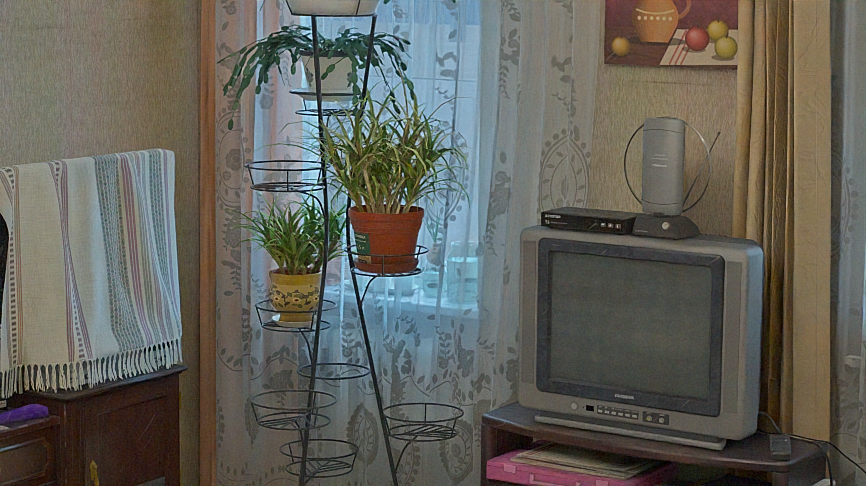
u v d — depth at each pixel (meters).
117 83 5.656
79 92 5.532
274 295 5.132
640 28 5.106
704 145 4.658
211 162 5.828
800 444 4.690
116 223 5.247
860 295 4.883
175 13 5.834
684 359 4.644
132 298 5.282
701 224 5.094
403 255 4.873
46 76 5.421
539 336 4.837
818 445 4.657
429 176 4.948
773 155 4.803
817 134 4.722
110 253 5.206
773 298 4.818
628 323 4.711
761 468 4.541
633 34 5.119
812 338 4.791
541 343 4.836
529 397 4.879
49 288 5.027
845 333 4.915
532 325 4.849
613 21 5.145
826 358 4.800
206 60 5.807
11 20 5.295
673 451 4.618
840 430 4.952
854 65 4.823
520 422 4.880
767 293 4.847
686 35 5.038
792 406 4.856
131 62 5.696
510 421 4.890
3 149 5.312
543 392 4.855
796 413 4.816
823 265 4.768
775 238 4.796
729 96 5.011
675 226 4.656
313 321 5.150
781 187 4.792
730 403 4.583
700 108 5.058
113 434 5.212
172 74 5.846
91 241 5.139
